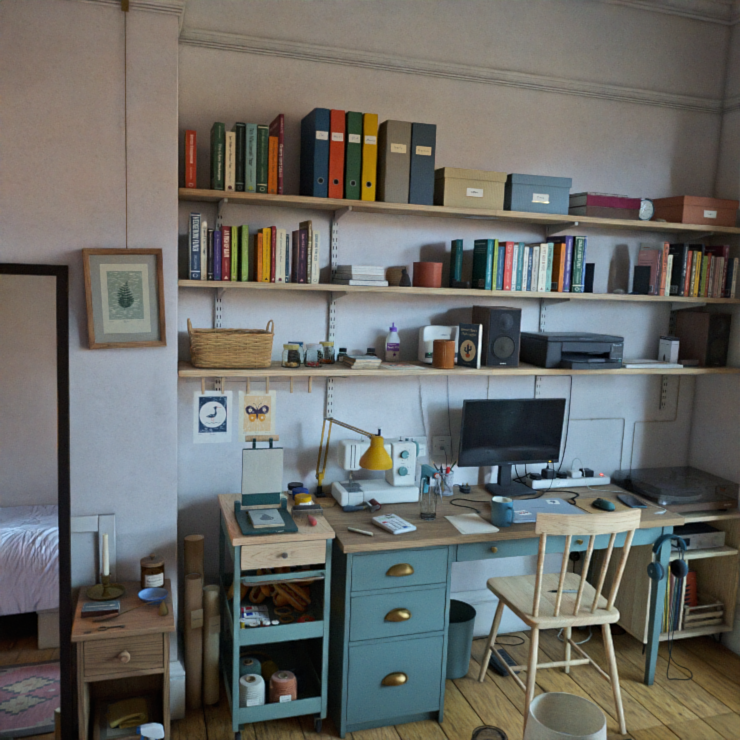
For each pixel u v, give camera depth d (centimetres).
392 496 290.9
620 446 348.8
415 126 270.0
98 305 237.6
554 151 315.9
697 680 305.8
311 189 264.7
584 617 262.3
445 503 295.4
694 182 340.0
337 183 264.3
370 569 252.3
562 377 333.5
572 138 317.6
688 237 333.8
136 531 254.3
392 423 311.3
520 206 289.7
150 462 252.3
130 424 248.4
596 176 323.9
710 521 340.7
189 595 266.1
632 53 320.5
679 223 311.3
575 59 312.7
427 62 290.3
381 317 302.9
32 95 225.2
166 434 252.6
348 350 300.6
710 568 340.8
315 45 276.2
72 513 246.9
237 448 292.4
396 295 303.5
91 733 237.7
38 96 225.7
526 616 261.5
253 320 287.0
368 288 273.4
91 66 229.0
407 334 307.5
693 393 357.5
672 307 344.2
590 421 341.6
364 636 255.4
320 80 281.4
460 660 299.0
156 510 255.3
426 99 295.3
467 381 319.2
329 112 259.8
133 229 239.8
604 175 325.0
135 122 235.2
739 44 328.9
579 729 137.4
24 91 224.4
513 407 310.0
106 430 246.3
